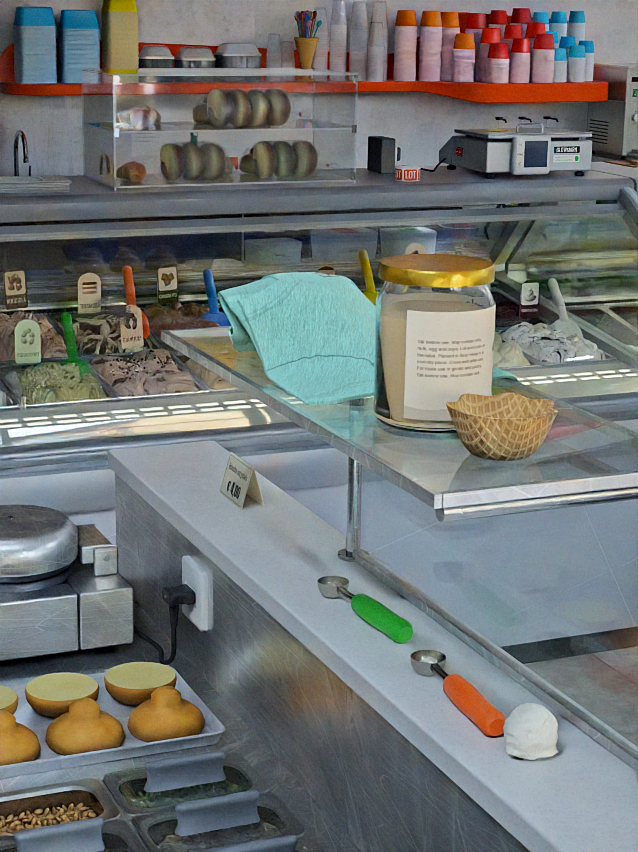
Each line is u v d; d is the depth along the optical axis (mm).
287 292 1775
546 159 4844
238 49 7165
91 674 2276
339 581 2034
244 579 2105
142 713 2124
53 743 2075
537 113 7996
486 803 1553
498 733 1642
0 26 6938
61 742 2068
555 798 1525
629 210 4868
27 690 2184
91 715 2085
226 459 2594
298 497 4276
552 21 7796
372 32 7577
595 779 1563
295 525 2283
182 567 2343
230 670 2220
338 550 2184
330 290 1781
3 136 7049
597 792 1538
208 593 2277
